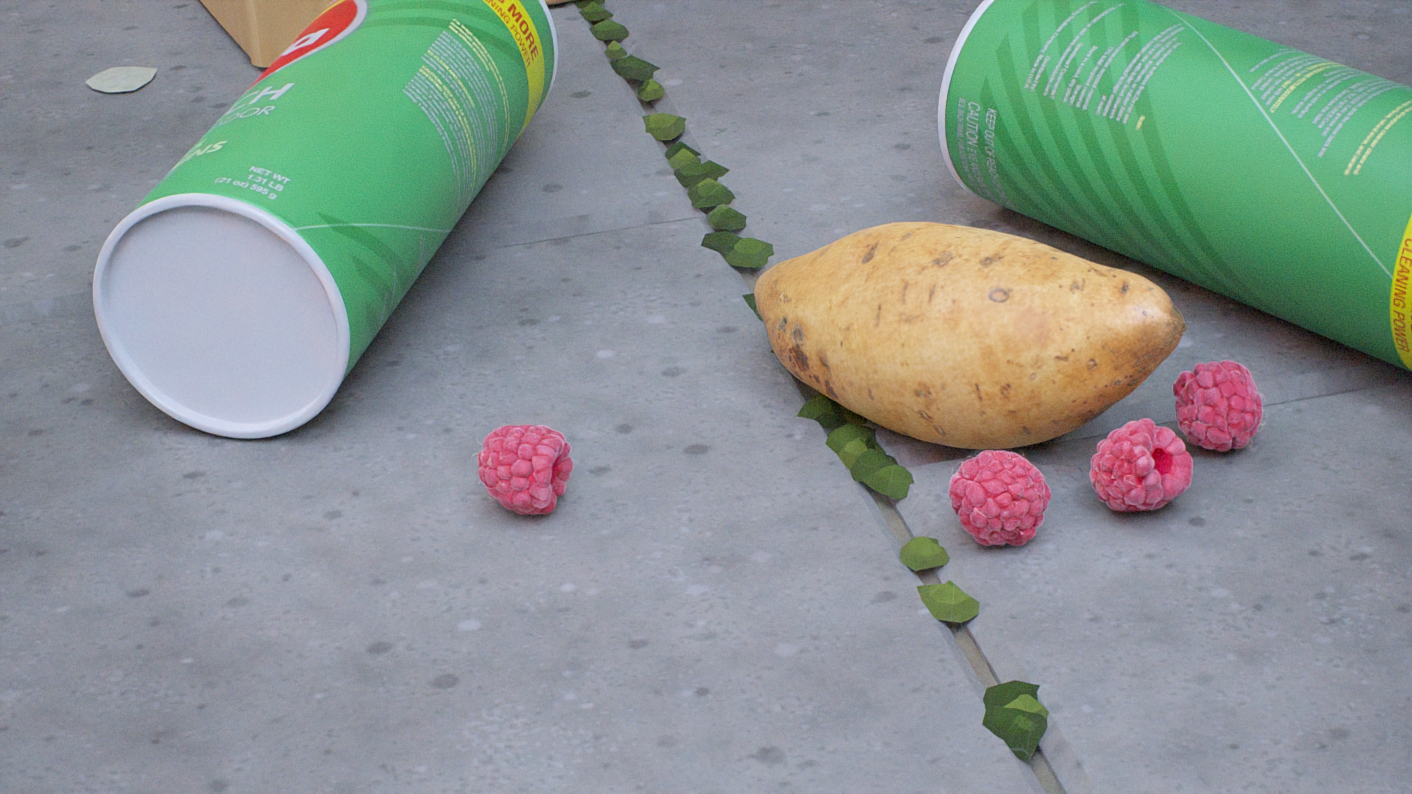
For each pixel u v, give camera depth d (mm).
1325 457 651
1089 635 592
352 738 573
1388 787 541
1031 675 581
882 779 553
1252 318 713
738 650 595
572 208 789
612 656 595
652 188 798
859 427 671
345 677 593
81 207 808
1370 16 888
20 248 786
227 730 578
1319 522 626
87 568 636
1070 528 629
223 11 908
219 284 664
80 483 670
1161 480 622
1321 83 676
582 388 698
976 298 631
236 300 665
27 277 769
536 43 789
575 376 704
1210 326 711
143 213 655
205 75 890
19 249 785
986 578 613
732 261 756
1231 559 615
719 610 609
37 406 704
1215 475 646
